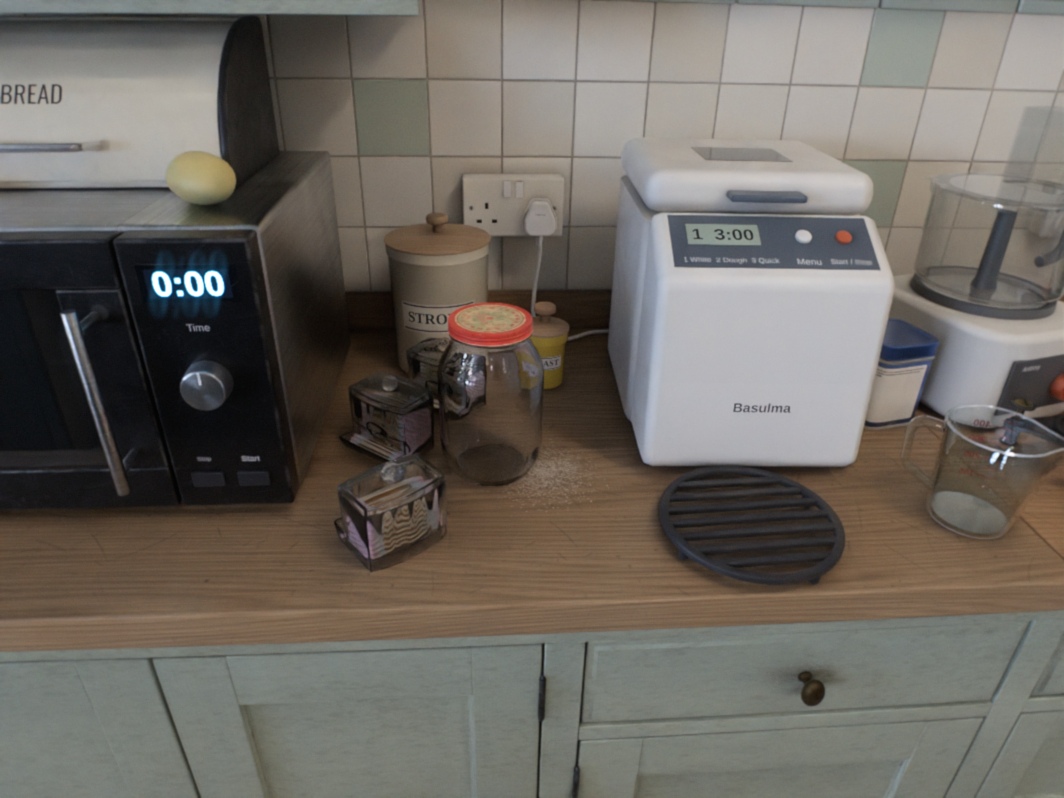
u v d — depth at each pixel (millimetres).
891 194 1098
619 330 946
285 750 765
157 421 672
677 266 714
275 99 975
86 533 701
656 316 729
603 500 764
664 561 682
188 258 596
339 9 651
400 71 969
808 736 803
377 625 631
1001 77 1024
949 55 1005
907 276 1005
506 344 700
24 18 764
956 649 748
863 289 713
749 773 842
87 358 590
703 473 781
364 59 959
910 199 1104
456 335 710
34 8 633
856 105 1030
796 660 738
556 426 894
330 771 788
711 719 778
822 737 806
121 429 670
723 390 755
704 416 767
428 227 978
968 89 1031
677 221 745
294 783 794
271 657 685
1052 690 794
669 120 1023
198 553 679
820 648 731
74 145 670
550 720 758
